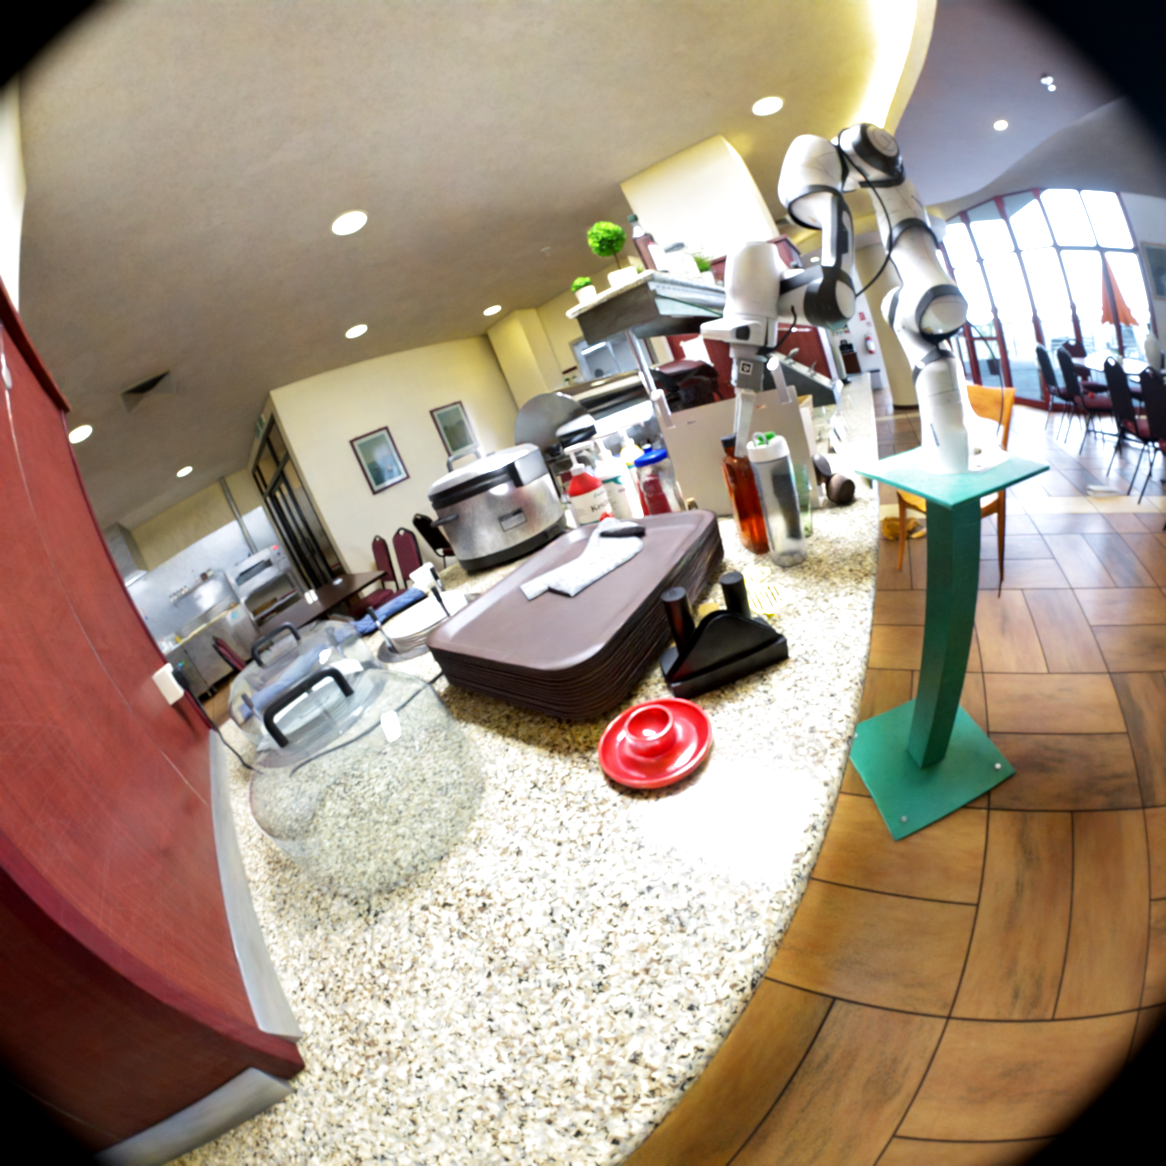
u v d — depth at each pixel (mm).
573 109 1172
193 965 161
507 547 1203
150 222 680
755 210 1739
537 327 4802
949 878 596
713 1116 351
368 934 289
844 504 744
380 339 3614
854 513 693
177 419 2490
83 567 453
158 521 4465
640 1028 169
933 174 1414
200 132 465
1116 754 427
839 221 402
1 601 163
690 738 401
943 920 514
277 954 266
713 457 883
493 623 671
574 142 1476
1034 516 1504
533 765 458
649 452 796
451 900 314
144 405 1876
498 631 636
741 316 521
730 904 235
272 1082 115
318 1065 150
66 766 180
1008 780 687
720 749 378
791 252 1816
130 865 188
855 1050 361
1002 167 885
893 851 764
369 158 1106
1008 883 463
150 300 1093
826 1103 272
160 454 2838
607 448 1480
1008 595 1234
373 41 463
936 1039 266
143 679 542
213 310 1562
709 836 297
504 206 2027
